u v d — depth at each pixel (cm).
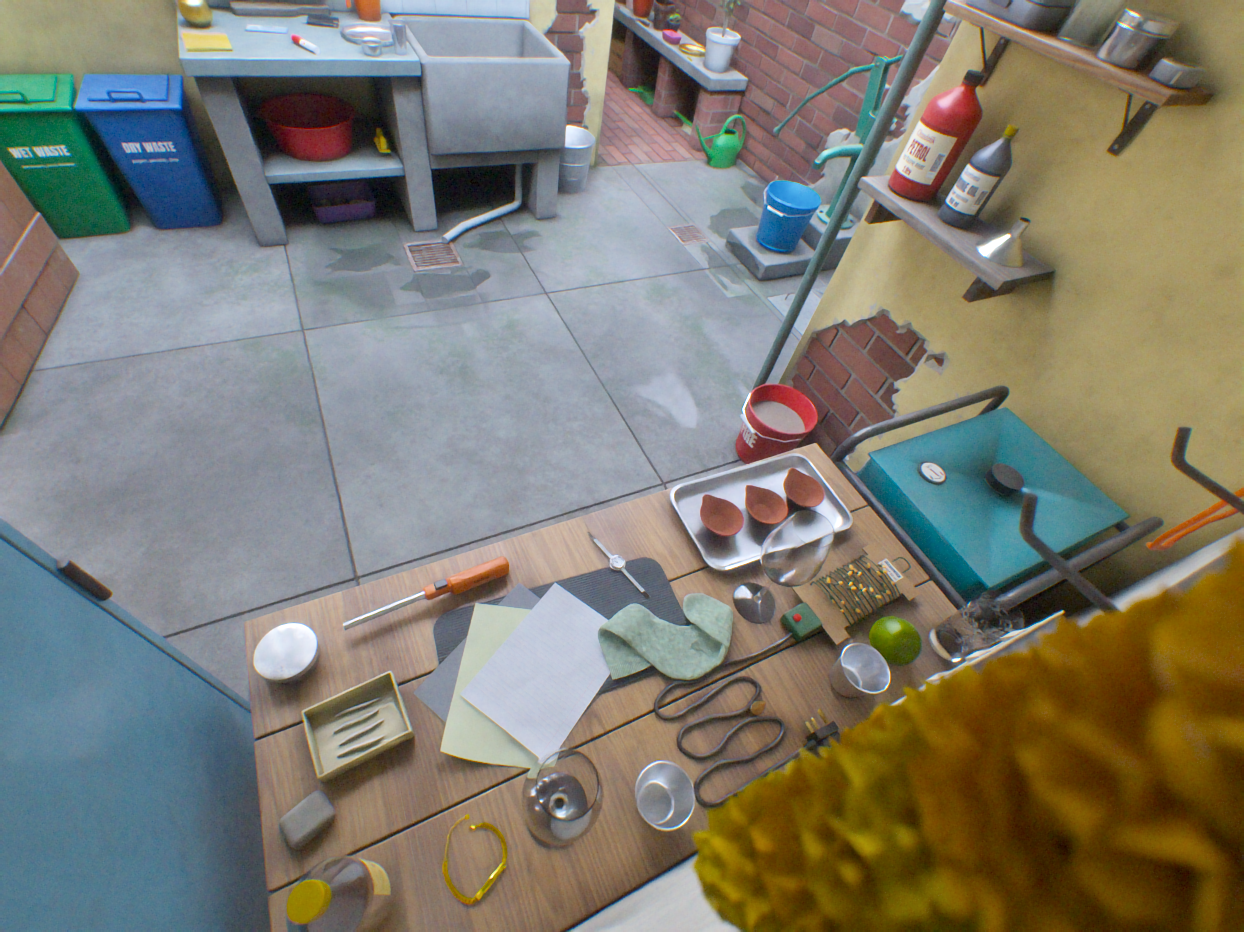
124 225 247.5
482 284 262.6
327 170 246.9
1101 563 134.5
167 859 54.5
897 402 174.9
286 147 245.4
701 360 250.2
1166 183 107.1
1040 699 8.5
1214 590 6.4
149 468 178.5
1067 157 119.9
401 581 82.8
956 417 158.4
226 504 174.4
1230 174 99.4
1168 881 6.7
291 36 215.7
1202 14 97.4
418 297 250.1
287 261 253.8
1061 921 7.6
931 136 129.5
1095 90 112.9
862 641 87.2
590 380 232.2
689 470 209.3
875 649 79.7
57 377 195.5
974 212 130.3
